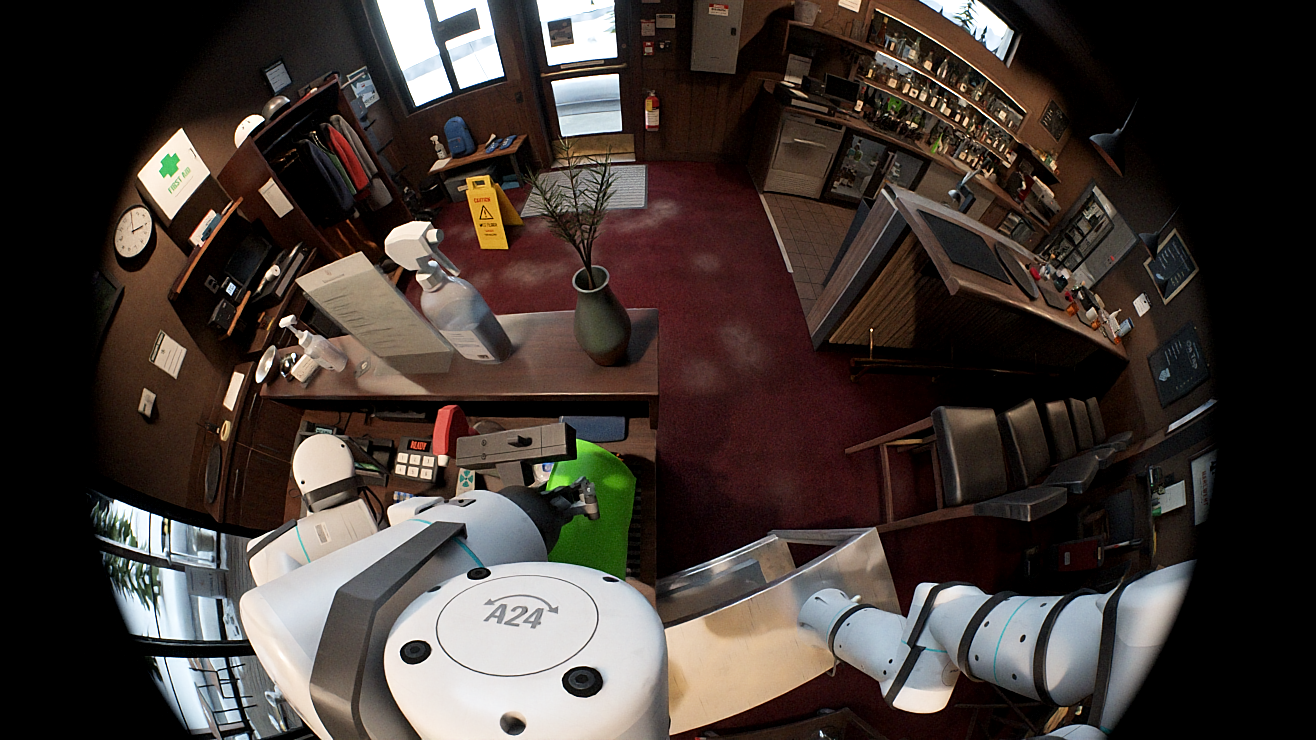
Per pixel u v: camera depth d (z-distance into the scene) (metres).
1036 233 1.744
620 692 0.058
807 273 2.085
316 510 0.274
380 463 0.641
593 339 0.429
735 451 1.591
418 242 0.274
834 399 1.693
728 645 0.572
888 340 1.640
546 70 1.855
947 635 0.204
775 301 1.972
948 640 0.197
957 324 1.382
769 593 0.618
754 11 1.223
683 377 1.758
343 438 0.493
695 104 2.150
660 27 1.443
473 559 0.140
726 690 0.522
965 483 0.747
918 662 0.232
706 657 0.562
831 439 1.600
